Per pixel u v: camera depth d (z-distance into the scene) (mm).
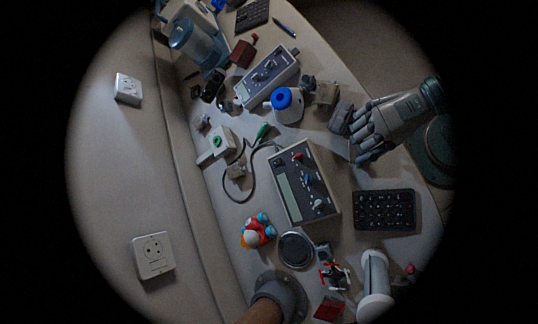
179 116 700
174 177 566
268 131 515
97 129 421
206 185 635
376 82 1129
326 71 438
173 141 610
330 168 417
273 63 476
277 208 481
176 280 406
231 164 581
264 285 447
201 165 658
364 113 291
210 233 545
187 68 768
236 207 556
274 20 527
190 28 486
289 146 432
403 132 243
